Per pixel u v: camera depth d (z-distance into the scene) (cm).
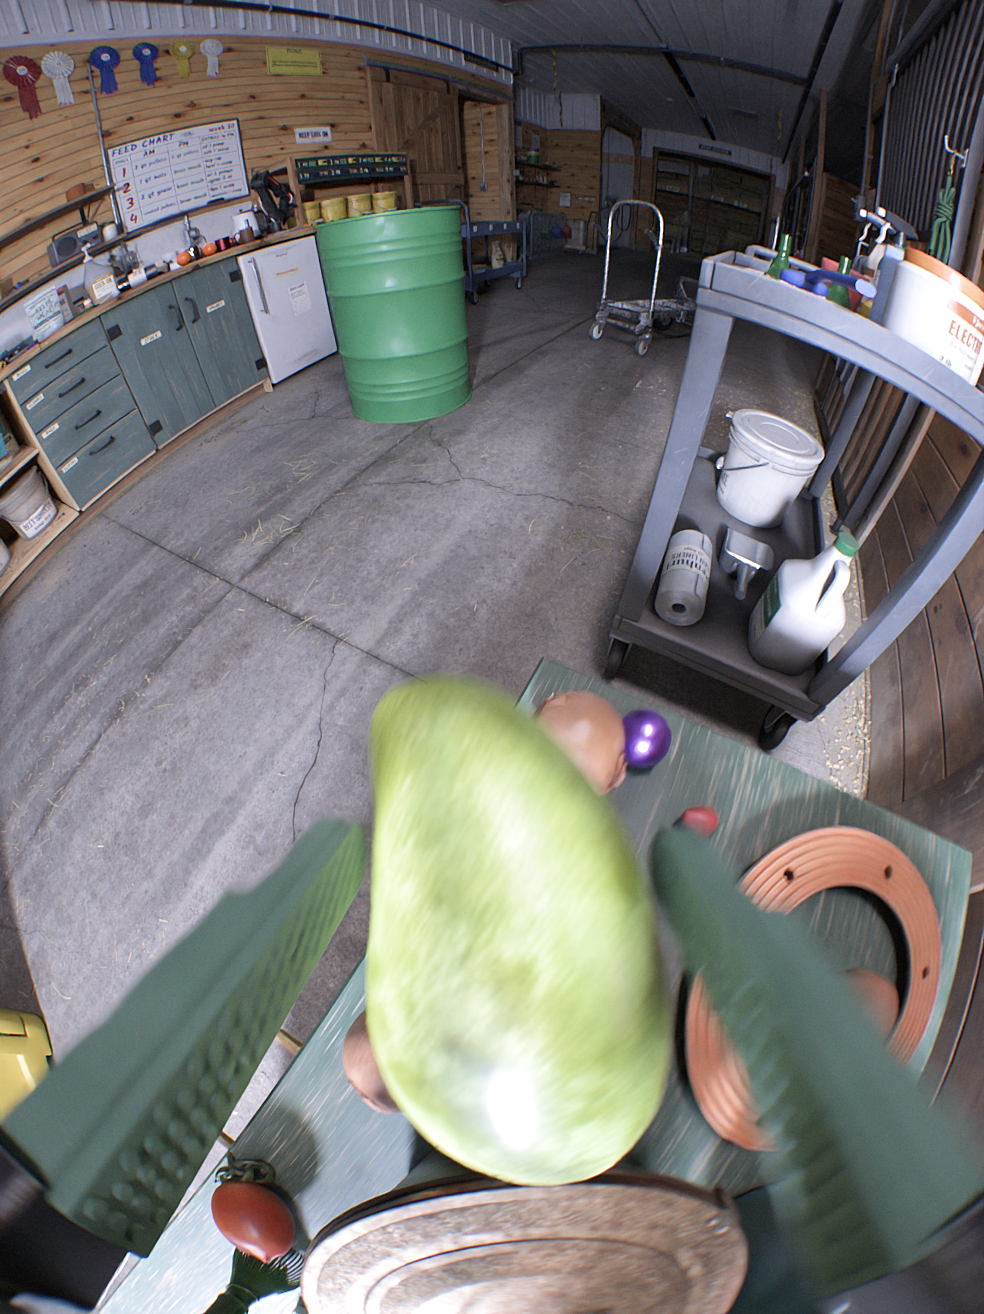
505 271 322.1
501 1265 5.7
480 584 118.2
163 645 112.4
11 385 90.7
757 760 31.3
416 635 109.5
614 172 637.0
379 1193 14.9
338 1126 18.1
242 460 170.4
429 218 109.5
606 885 7.9
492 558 123.8
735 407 187.6
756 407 188.8
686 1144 15.8
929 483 78.2
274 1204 11.6
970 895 33.3
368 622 112.6
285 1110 18.4
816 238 259.8
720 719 92.4
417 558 125.2
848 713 90.0
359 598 117.6
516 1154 5.7
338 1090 19.7
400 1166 16.4
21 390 96.3
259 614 116.5
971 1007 20.1
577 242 591.7
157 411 162.3
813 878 23.9
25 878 71.3
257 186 127.9
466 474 149.2
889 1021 13.0
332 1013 22.9
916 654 74.8
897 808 62.3
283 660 107.1
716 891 6.5
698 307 36.3
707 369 41.3
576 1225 7.2
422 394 166.9
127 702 101.7
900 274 21.7
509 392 191.2
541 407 180.3
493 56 168.8
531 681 36.6
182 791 87.5
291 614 116.0
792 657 72.1
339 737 94.6
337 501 144.5
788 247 42.2
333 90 128.3
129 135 64.6
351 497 145.2
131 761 91.7
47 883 71.7
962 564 60.6
